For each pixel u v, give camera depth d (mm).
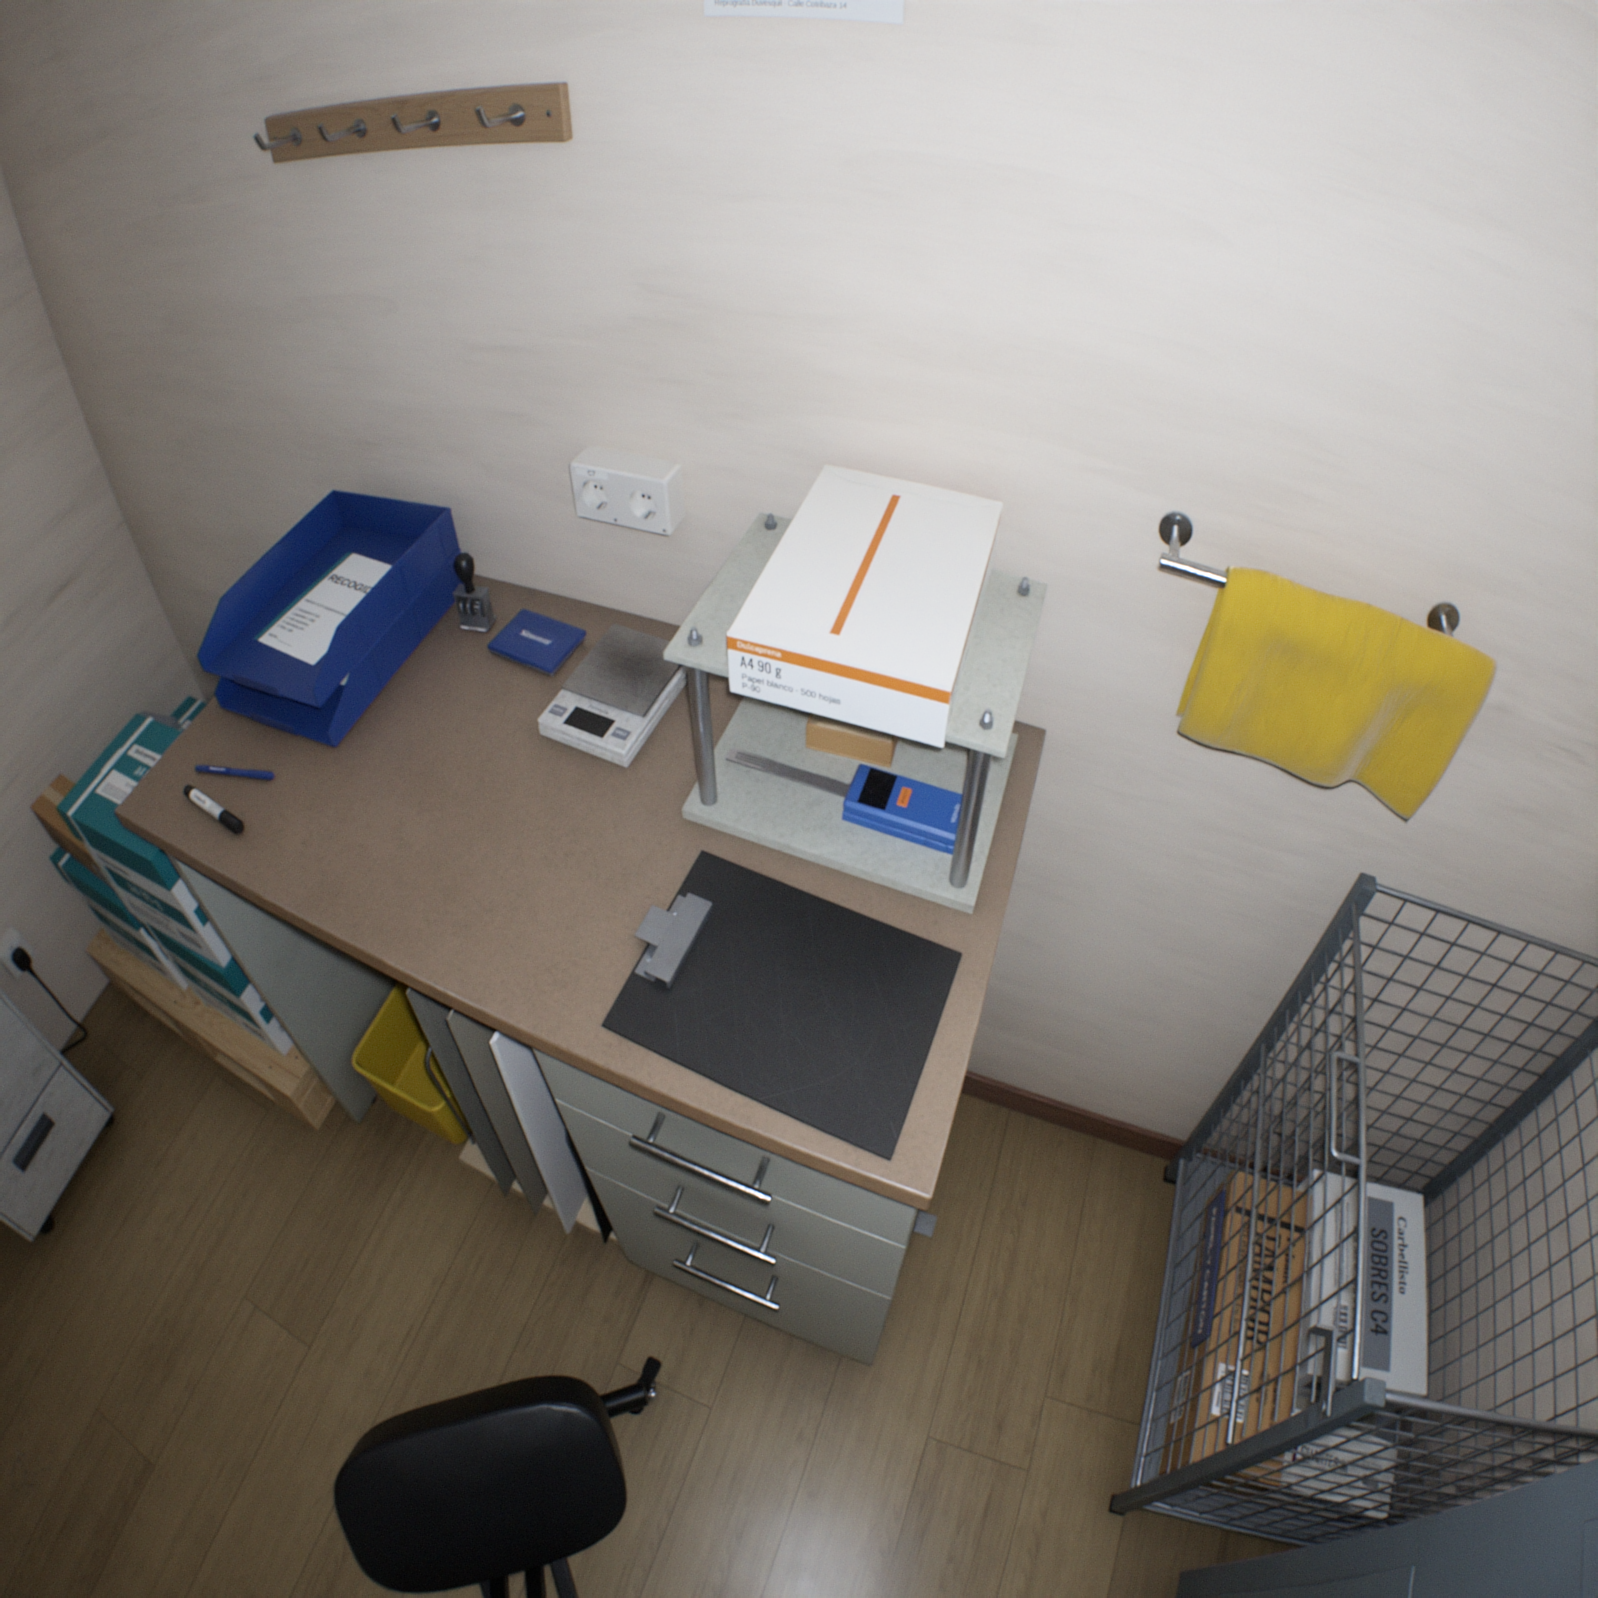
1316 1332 798
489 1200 1652
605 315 1016
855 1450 1391
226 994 1558
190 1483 1240
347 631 1104
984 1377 1469
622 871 1017
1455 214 620
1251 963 1305
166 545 1684
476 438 1207
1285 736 939
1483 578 813
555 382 1102
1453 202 615
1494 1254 1189
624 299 994
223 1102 1733
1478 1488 801
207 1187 1608
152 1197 1577
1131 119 692
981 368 905
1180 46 635
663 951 934
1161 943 1351
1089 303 819
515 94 845
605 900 992
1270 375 790
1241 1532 1193
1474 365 693
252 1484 1262
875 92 756
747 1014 904
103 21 895
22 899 1610
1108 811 1227
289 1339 1440
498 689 1207
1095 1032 1554
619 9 769
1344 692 866
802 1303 1279
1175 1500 1236
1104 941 1396
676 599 1271
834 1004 913
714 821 1050
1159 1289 1557
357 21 839
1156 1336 1414
